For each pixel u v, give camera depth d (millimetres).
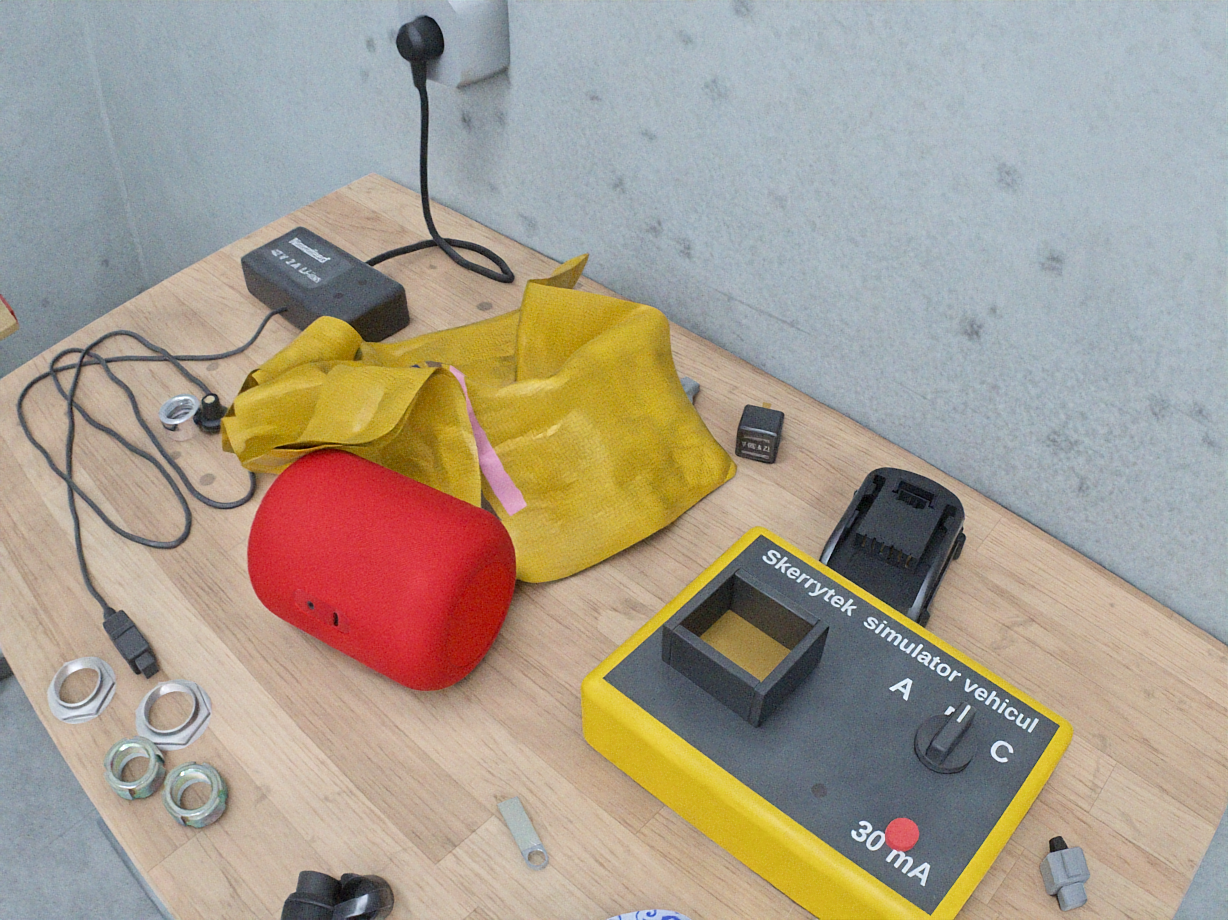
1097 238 520
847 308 690
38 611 595
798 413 731
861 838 432
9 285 1579
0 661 1443
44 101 1456
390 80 920
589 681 500
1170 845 473
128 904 1231
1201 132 436
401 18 771
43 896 1221
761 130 656
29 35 1363
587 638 590
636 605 608
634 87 714
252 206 1298
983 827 432
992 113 526
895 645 510
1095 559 639
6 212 1504
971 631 589
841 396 739
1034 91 498
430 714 552
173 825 493
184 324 821
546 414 623
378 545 506
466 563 508
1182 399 529
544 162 832
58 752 1405
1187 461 546
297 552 517
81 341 810
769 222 697
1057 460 624
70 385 765
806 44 590
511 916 466
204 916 455
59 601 602
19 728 1430
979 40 504
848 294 682
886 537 592
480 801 513
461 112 872
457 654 528
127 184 1659
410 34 739
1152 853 471
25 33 1354
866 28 553
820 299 703
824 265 683
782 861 449
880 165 604
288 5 973
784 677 467
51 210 1579
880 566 595
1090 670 564
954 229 591
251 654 578
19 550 633
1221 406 510
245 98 1153
